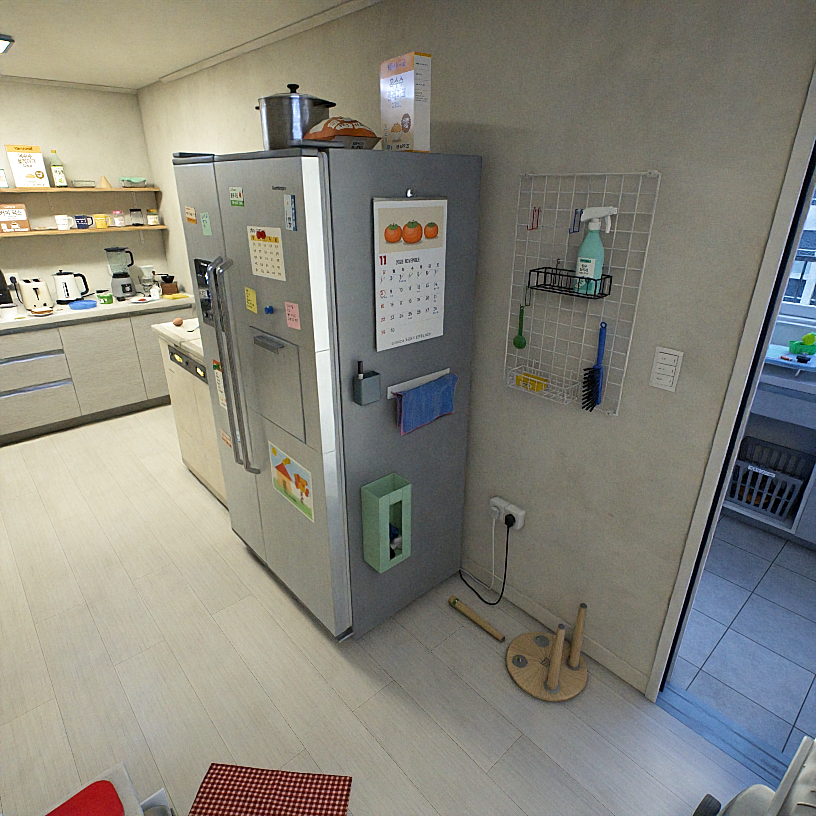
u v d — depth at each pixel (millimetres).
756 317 1281
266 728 1737
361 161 1411
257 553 2369
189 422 2968
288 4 2051
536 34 1521
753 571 2448
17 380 3494
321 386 1549
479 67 1691
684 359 1452
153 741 1695
